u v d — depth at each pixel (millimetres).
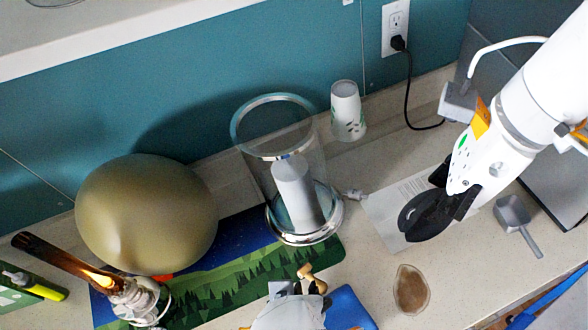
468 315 721
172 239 627
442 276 761
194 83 665
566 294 786
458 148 418
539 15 606
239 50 655
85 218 588
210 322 728
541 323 758
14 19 374
